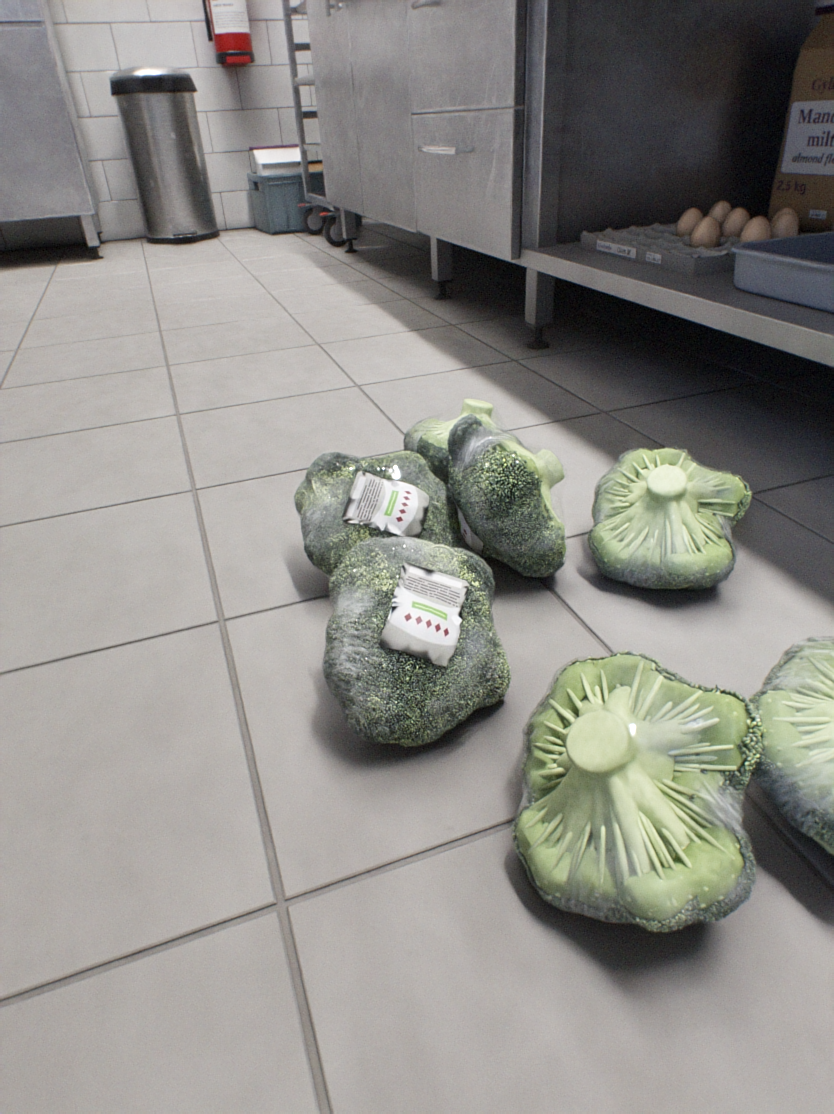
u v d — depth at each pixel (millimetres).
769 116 1308
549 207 1228
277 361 1371
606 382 1174
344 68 1916
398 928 400
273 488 892
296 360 1371
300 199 2919
